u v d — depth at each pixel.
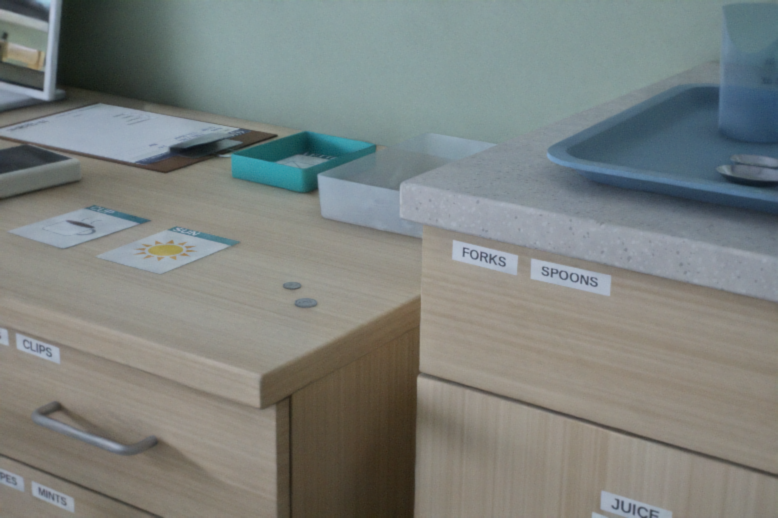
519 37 1.745
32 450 1.423
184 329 1.275
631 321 1.064
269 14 1.957
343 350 1.273
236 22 1.994
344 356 1.277
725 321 1.021
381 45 1.864
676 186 1.075
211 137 1.871
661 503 1.091
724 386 1.035
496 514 1.186
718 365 1.033
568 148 1.141
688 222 1.032
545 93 1.744
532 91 1.754
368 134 1.914
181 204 1.634
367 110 1.905
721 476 1.056
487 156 1.198
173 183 1.715
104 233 1.527
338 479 1.317
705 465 1.061
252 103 2.017
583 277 1.077
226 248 1.489
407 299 1.355
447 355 1.171
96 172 1.755
